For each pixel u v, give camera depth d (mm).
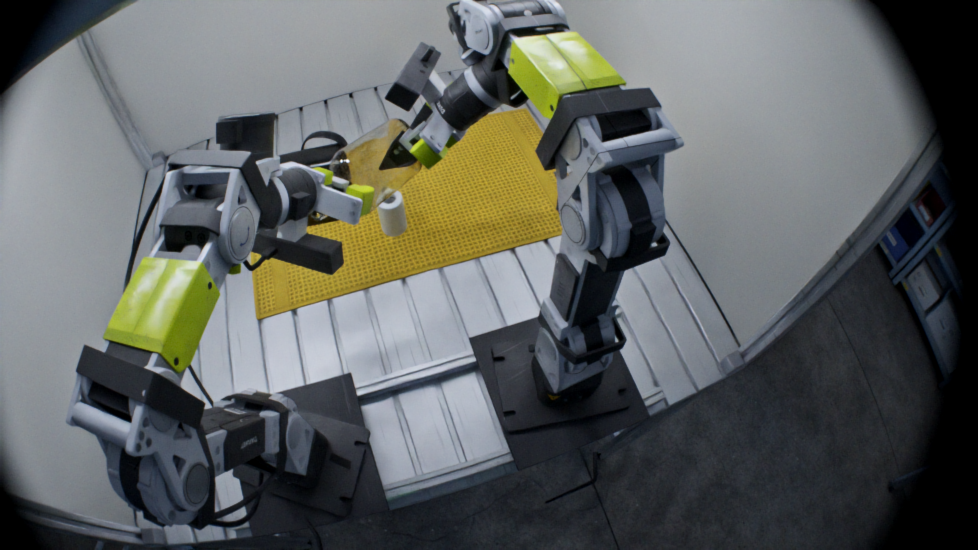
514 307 724
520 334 671
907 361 1479
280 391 624
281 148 925
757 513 1238
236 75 856
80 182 602
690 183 710
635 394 620
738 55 488
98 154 676
